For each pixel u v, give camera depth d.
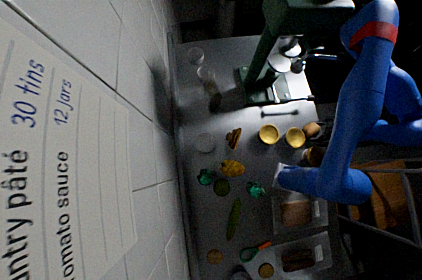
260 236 0.575
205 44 0.739
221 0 1.187
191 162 0.644
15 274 0.061
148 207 0.264
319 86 1.544
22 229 0.070
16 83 0.076
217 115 0.670
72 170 0.114
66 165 0.109
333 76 1.554
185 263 0.457
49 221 0.087
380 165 0.928
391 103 0.298
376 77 0.247
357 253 1.231
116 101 0.198
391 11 0.227
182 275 0.396
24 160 0.078
